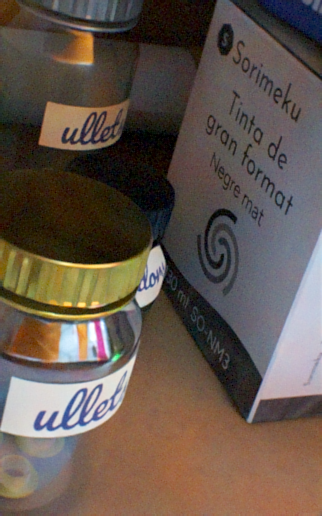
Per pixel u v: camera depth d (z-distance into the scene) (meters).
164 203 0.397
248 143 0.412
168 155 0.617
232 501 0.374
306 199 0.375
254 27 0.407
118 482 0.367
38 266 0.285
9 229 0.293
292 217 0.383
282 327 0.390
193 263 0.455
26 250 0.286
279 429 0.417
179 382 0.427
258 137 0.405
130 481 0.369
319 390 0.420
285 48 0.389
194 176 0.453
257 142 0.405
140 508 0.359
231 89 0.423
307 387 0.415
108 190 0.329
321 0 0.373
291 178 0.384
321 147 0.366
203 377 0.434
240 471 0.389
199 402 0.419
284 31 0.408
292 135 0.383
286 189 0.387
